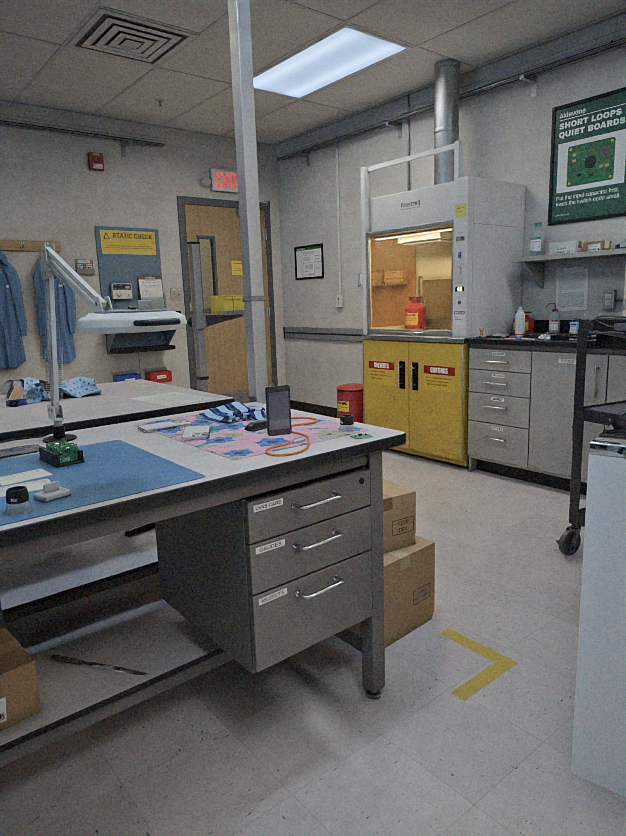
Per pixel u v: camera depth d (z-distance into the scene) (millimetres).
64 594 2097
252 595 1427
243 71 2055
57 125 4799
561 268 3963
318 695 1801
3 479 1296
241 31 2032
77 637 2163
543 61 3856
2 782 1510
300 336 6225
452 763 1522
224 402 2290
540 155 3962
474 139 4328
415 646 2036
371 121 5067
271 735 1642
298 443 1538
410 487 3734
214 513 1503
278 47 3762
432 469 4105
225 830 1351
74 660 1667
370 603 1685
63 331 4964
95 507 1104
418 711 1717
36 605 2064
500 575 2528
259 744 1610
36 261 4829
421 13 3374
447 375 4002
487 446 3859
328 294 5819
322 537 1535
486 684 1825
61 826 1376
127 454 1481
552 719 1667
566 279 3942
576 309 3919
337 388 5279
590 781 1450
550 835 1311
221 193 5793
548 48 3819
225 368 6057
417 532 3019
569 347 3309
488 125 4225
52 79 4162
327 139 5514
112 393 2544
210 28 3461
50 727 1426
